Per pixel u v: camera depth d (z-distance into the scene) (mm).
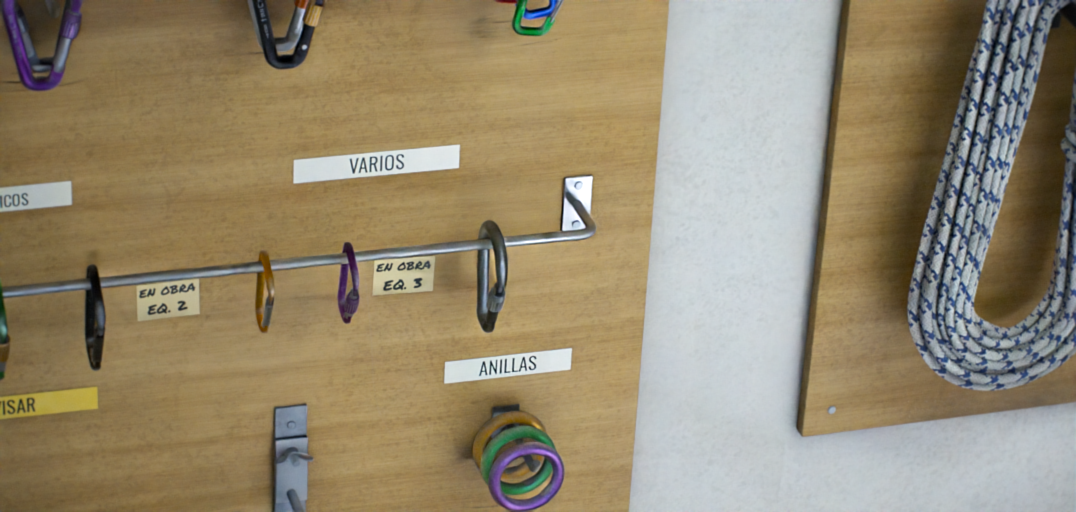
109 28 2654
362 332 2888
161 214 2761
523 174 2856
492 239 2794
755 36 2880
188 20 2674
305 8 2660
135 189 2740
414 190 2829
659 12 2813
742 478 3136
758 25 2875
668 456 3094
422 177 2824
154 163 2733
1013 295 3102
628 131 2867
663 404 3059
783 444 3131
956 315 2972
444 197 2842
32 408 2819
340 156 2787
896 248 3027
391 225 2840
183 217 2769
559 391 2990
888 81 2927
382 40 2742
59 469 2861
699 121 2908
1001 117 2867
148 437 2874
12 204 2709
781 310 3046
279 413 2900
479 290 2860
